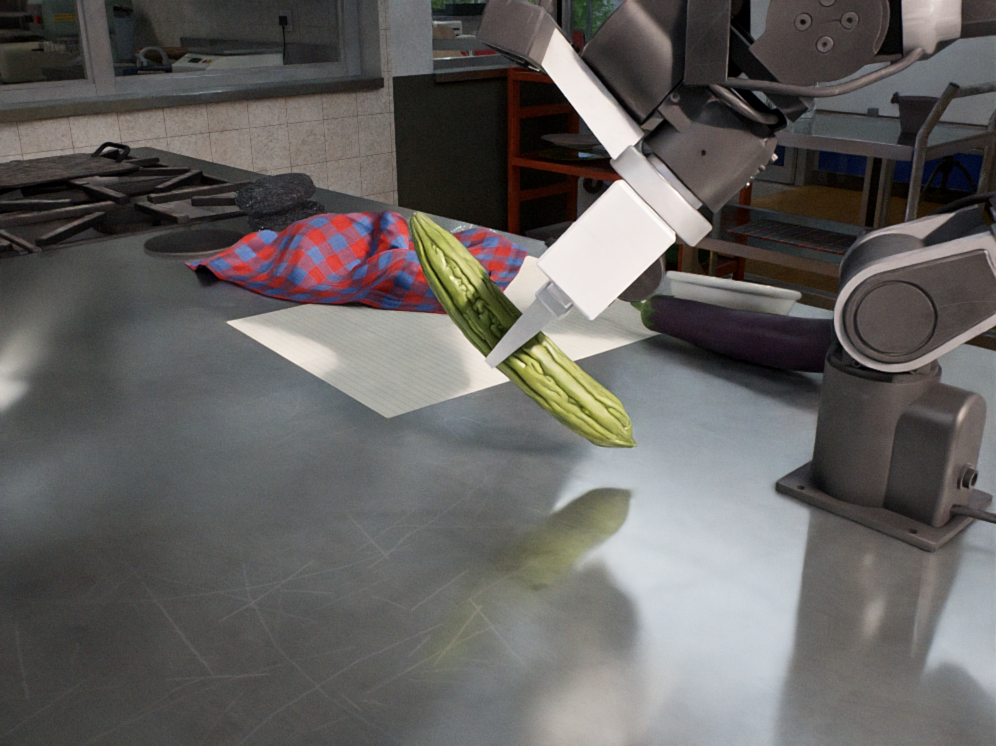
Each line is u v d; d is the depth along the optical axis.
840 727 0.398
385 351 0.815
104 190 1.423
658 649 0.446
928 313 0.498
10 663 0.438
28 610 0.476
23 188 1.559
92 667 0.436
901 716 0.403
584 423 0.587
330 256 1.025
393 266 0.966
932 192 5.119
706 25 0.497
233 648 0.449
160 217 1.288
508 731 0.398
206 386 0.746
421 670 0.434
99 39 2.983
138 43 5.087
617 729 0.398
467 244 1.096
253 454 0.636
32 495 0.586
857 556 0.518
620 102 0.540
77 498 0.582
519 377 0.580
